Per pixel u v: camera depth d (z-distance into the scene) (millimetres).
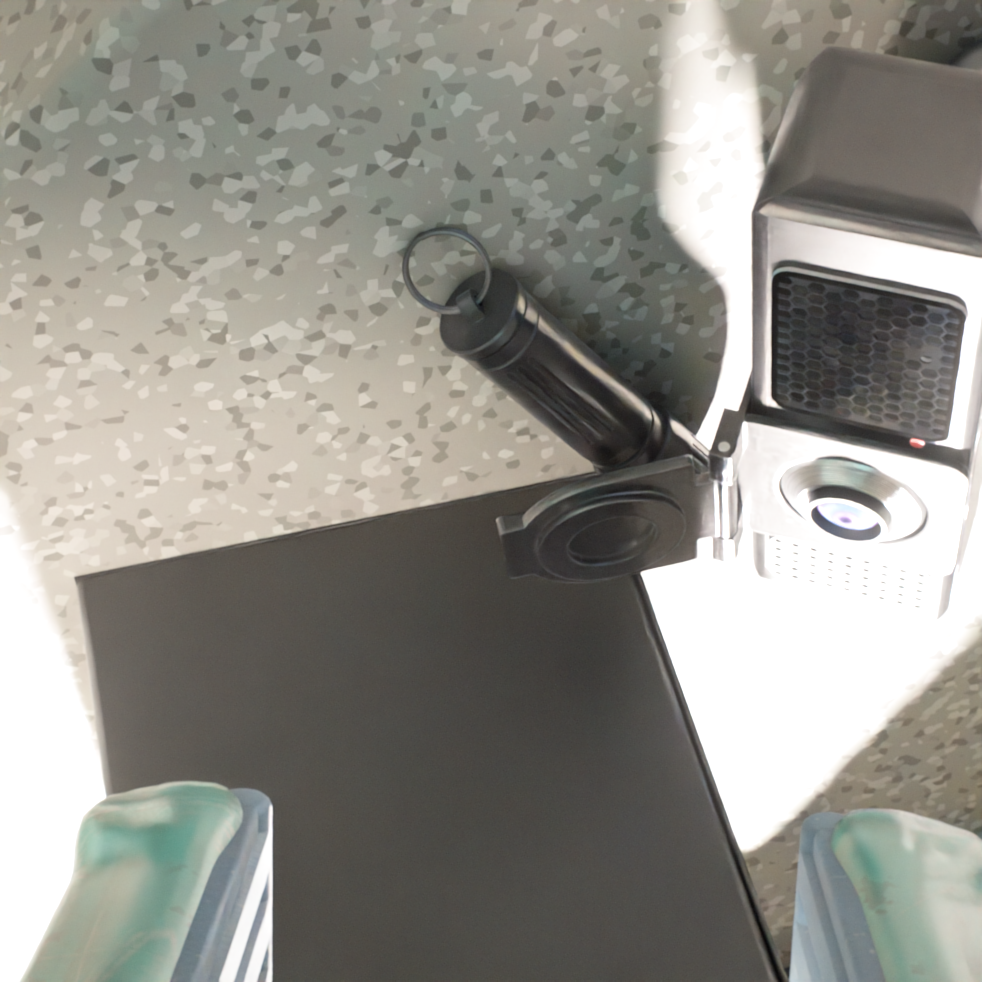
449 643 335
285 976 299
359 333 321
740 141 311
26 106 283
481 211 309
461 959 300
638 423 332
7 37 293
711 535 327
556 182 308
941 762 449
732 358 344
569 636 335
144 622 339
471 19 284
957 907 148
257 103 286
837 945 147
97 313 307
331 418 333
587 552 324
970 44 308
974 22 305
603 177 310
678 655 400
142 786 320
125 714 328
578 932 302
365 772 320
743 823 449
